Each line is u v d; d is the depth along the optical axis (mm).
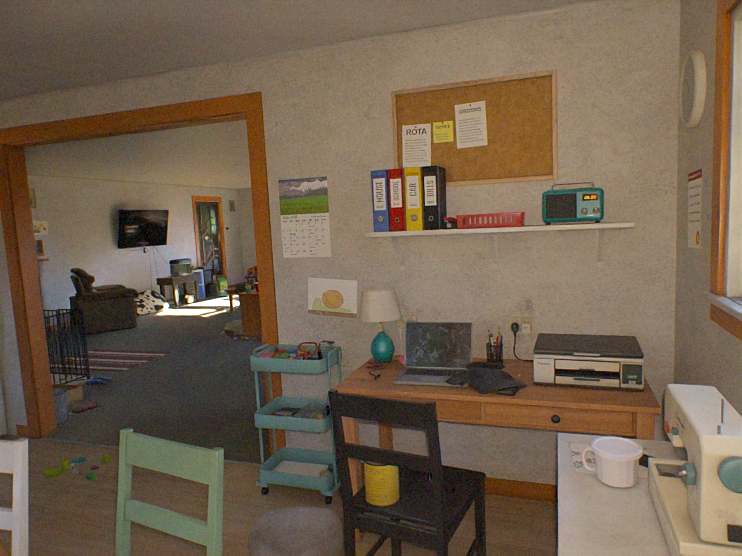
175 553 2425
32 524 2727
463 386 2271
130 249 9767
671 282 2413
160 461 1458
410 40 2662
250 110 2980
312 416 2950
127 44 2649
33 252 3823
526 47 2491
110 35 2518
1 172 3661
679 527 1064
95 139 5274
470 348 2490
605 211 2467
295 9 2317
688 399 1193
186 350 6481
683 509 1126
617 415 2018
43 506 2903
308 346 3004
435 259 2757
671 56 2306
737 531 978
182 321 8542
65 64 2913
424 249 2770
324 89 2842
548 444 2684
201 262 11749
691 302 2123
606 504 1318
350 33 2645
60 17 2282
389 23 2535
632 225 2219
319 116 2870
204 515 2734
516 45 2504
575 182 2384
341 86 2809
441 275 2757
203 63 3012
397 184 2545
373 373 2544
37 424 3855
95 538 2575
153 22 2386
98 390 5002
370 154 2803
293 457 3128
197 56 2885
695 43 2031
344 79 2799
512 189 2590
